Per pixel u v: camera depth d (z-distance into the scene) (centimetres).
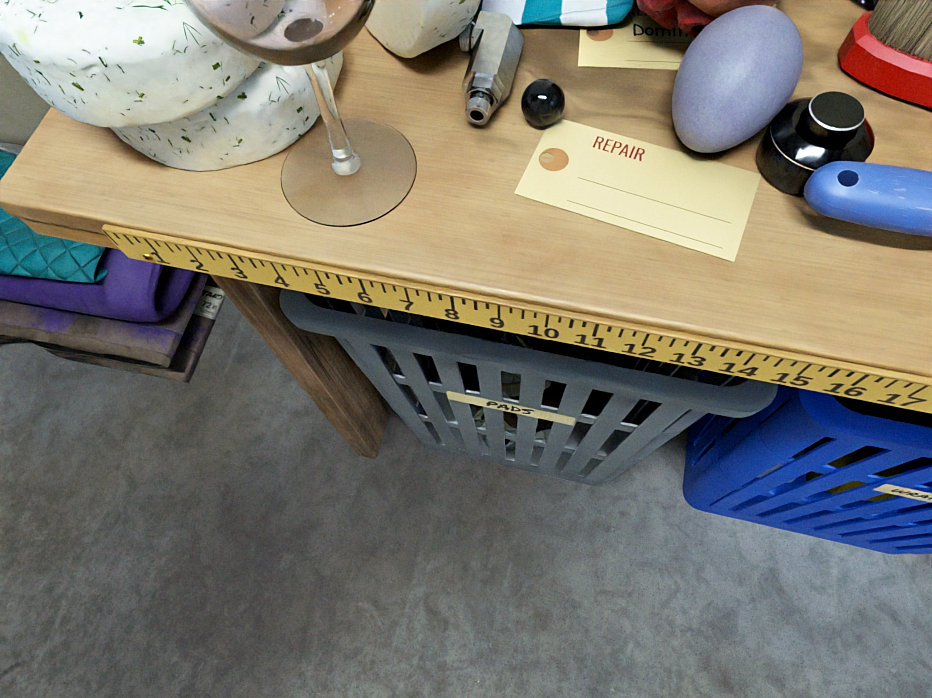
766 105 30.9
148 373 118.0
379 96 37.4
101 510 108.5
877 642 94.3
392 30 36.1
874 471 61.3
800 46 30.9
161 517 107.4
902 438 49.2
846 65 35.7
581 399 62.1
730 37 30.4
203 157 34.5
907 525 79.1
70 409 116.9
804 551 100.2
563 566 100.9
